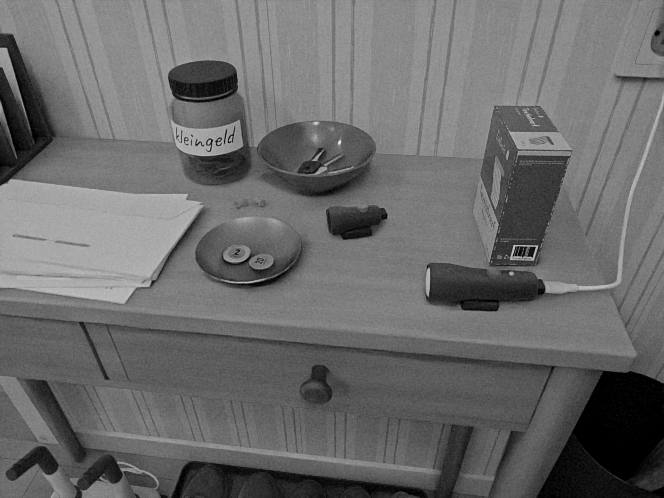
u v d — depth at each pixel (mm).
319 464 1115
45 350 493
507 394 445
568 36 532
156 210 506
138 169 602
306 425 1047
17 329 478
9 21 599
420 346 401
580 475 702
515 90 574
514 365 421
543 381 429
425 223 511
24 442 1221
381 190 560
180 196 548
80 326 463
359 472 1114
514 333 395
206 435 1123
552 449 484
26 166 610
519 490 539
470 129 609
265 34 571
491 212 454
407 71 576
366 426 1022
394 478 1111
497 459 1036
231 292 434
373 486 1113
